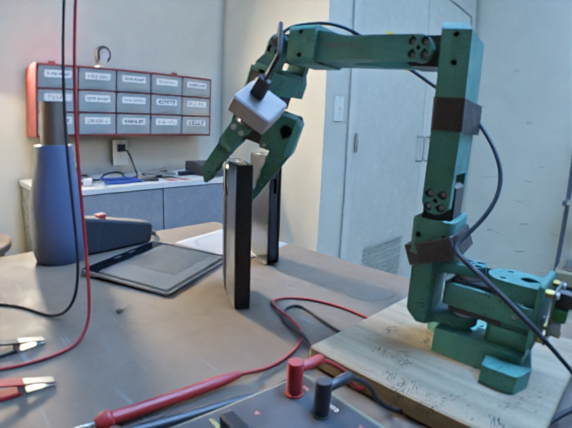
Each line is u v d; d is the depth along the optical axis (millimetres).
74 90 312
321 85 1700
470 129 296
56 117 502
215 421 207
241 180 399
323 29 342
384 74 2017
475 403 251
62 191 511
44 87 1356
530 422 227
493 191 3013
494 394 259
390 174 2222
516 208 2904
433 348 320
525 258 2894
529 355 282
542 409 239
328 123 1742
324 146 1747
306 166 1814
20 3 1355
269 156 409
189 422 205
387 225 2293
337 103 1758
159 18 1815
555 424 246
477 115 308
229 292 452
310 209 1827
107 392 274
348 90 1811
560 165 2647
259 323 400
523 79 2742
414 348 325
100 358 317
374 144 2048
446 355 312
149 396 275
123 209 1426
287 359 337
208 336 369
